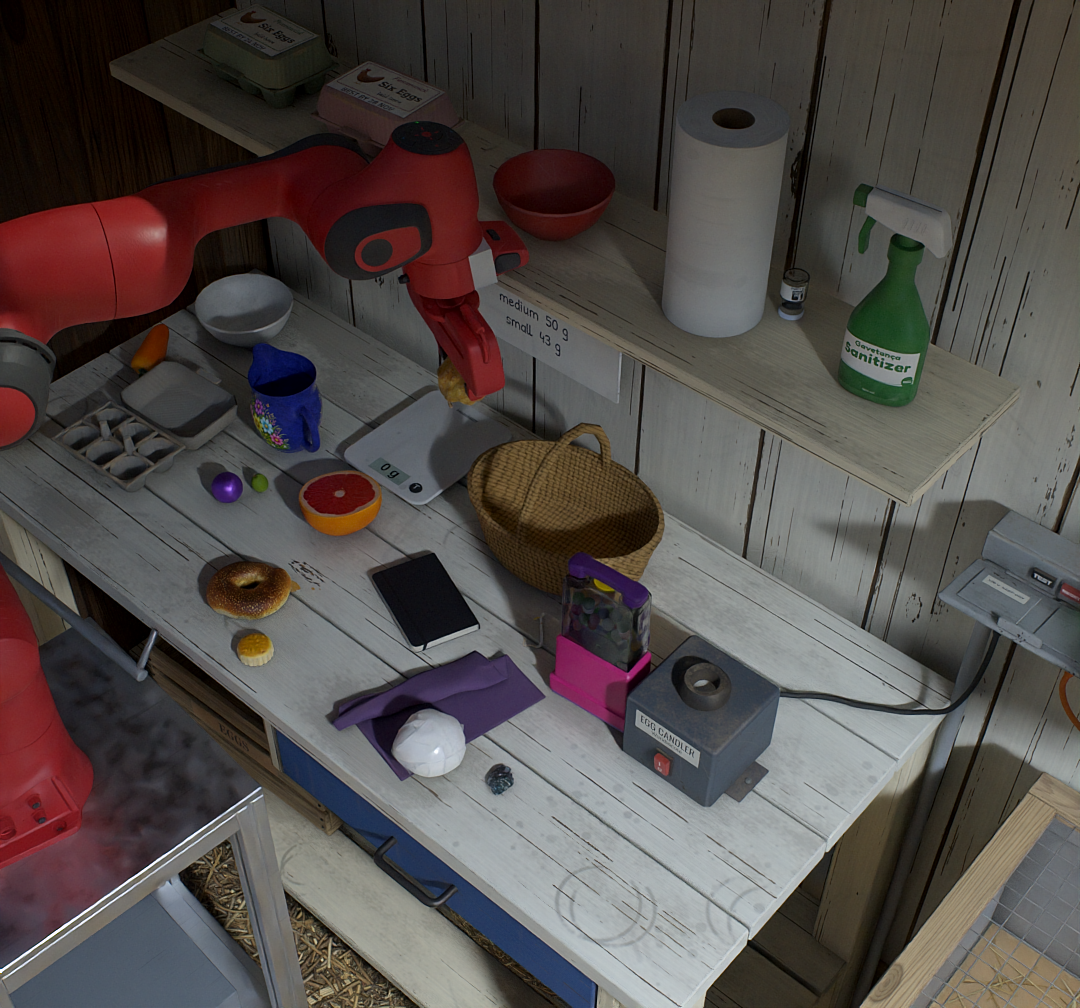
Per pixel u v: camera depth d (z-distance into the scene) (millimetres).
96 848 1791
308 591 1961
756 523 2004
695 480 2040
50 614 2376
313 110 1922
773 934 2298
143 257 1387
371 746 1787
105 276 1375
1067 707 1674
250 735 2371
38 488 2088
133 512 2057
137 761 1881
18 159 2129
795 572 2005
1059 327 1517
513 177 1747
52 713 1749
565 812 1725
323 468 2126
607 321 1621
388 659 1883
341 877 2355
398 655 1887
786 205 1669
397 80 1832
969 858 2088
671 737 1689
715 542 2035
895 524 1829
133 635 2834
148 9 2148
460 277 1582
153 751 1892
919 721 1827
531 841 1697
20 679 1553
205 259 2432
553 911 1635
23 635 1553
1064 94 1377
